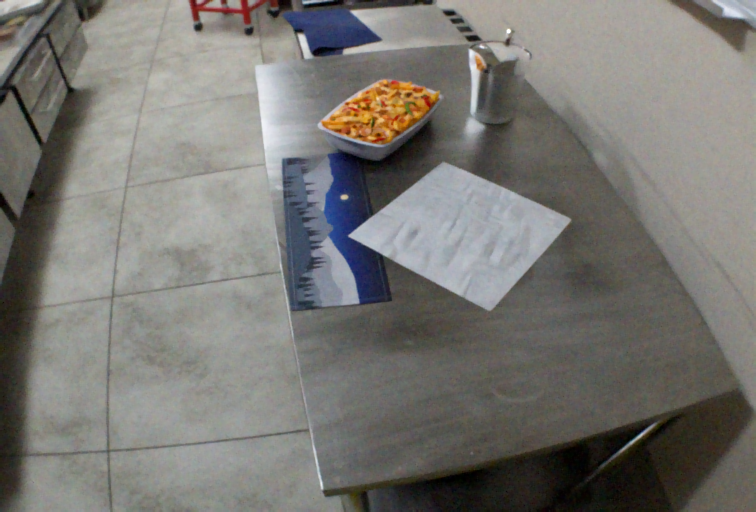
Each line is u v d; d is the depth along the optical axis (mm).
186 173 2397
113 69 3152
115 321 1868
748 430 753
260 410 1640
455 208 895
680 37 756
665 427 793
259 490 1463
